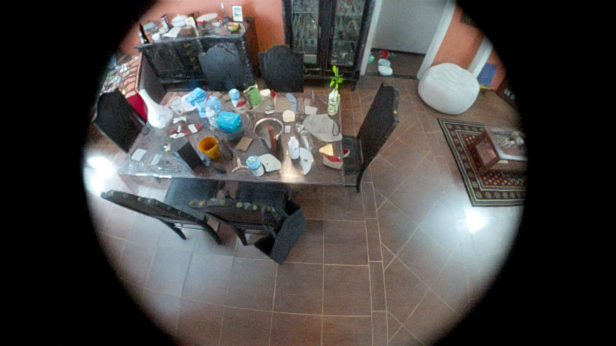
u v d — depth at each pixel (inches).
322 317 58.92
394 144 98.55
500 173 88.57
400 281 64.45
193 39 90.32
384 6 124.02
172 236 72.61
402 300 60.99
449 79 107.60
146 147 59.17
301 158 54.55
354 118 108.79
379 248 71.03
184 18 93.32
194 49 96.95
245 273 66.25
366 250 70.71
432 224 75.62
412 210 79.11
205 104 61.69
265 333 56.05
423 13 123.70
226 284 64.02
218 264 67.63
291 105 69.40
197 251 69.89
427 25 130.65
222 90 82.01
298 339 55.24
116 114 58.68
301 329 56.91
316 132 62.13
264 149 57.10
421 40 141.29
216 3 96.71
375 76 132.29
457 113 108.59
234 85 79.94
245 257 69.27
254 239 72.90
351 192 83.78
